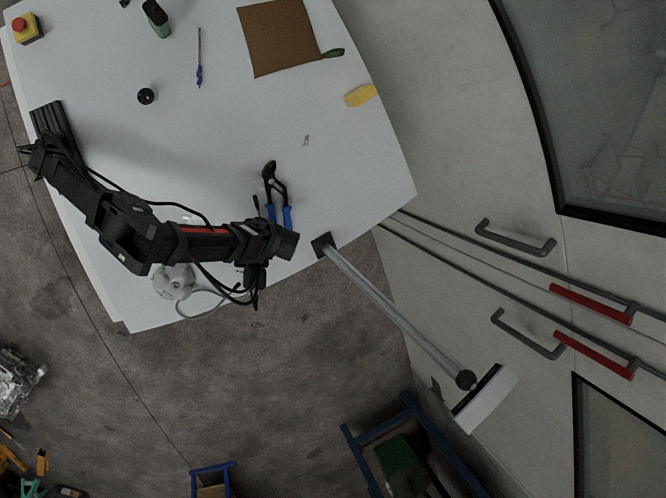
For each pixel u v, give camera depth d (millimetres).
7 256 1358
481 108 516
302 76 740
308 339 1152
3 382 926
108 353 1189
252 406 1035
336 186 665
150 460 915
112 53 780
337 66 740
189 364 1155
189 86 750
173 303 611
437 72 646
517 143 417
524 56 386
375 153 676
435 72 653
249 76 748
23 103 762
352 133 695
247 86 742
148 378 1134
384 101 933
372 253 1261
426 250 812
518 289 382
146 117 737
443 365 174
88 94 757
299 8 767
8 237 1388
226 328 1213
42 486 794
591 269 203
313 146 695
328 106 717
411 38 713
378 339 1095
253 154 700
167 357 1174
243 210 667
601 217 206
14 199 1445
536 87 368
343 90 724
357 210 643
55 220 1411
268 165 676
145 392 1102
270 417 996
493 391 106
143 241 377
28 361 1141
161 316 602
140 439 980
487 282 496
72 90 762
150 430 1005
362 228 629
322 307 1203
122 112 742
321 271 1265
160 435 990
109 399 1087
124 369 1155
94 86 762
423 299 858
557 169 319
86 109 748
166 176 699
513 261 413
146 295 620
